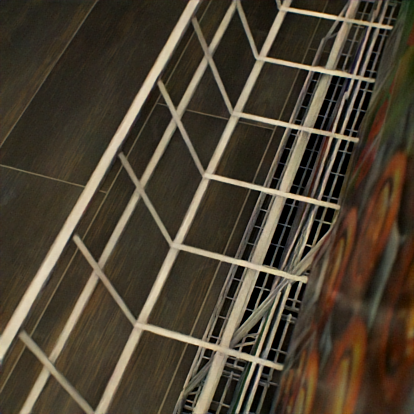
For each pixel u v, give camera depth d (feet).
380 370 0.604
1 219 5.861
